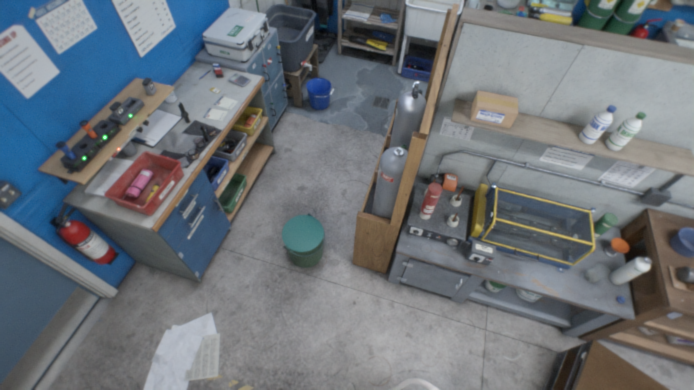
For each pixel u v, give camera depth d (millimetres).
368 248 2538
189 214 2288
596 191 2225
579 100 1784
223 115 2491
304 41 3500
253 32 2781
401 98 2181
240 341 2480
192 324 2535
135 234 2197
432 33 3775
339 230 3026
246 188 3118
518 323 2619
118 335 2476
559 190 2312
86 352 2406
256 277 2756
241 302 2639
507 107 1797
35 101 1764
